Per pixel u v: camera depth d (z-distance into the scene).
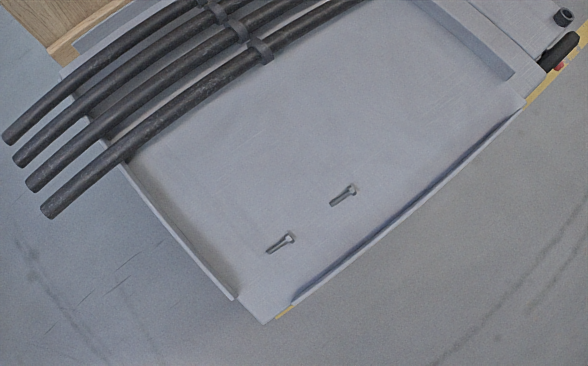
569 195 0.802
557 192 0.804
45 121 0.849
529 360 0.715
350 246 0.506
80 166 0.822
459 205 0.799
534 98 0.858
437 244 0.781
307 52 0.570
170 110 0.482
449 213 0.796
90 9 0.609
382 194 0.521
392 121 0.544
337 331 0.743
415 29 0.581
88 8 0.603
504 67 0.537
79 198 0.805
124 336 0.737
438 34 0.579
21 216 0.795
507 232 0.785
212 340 0.739
